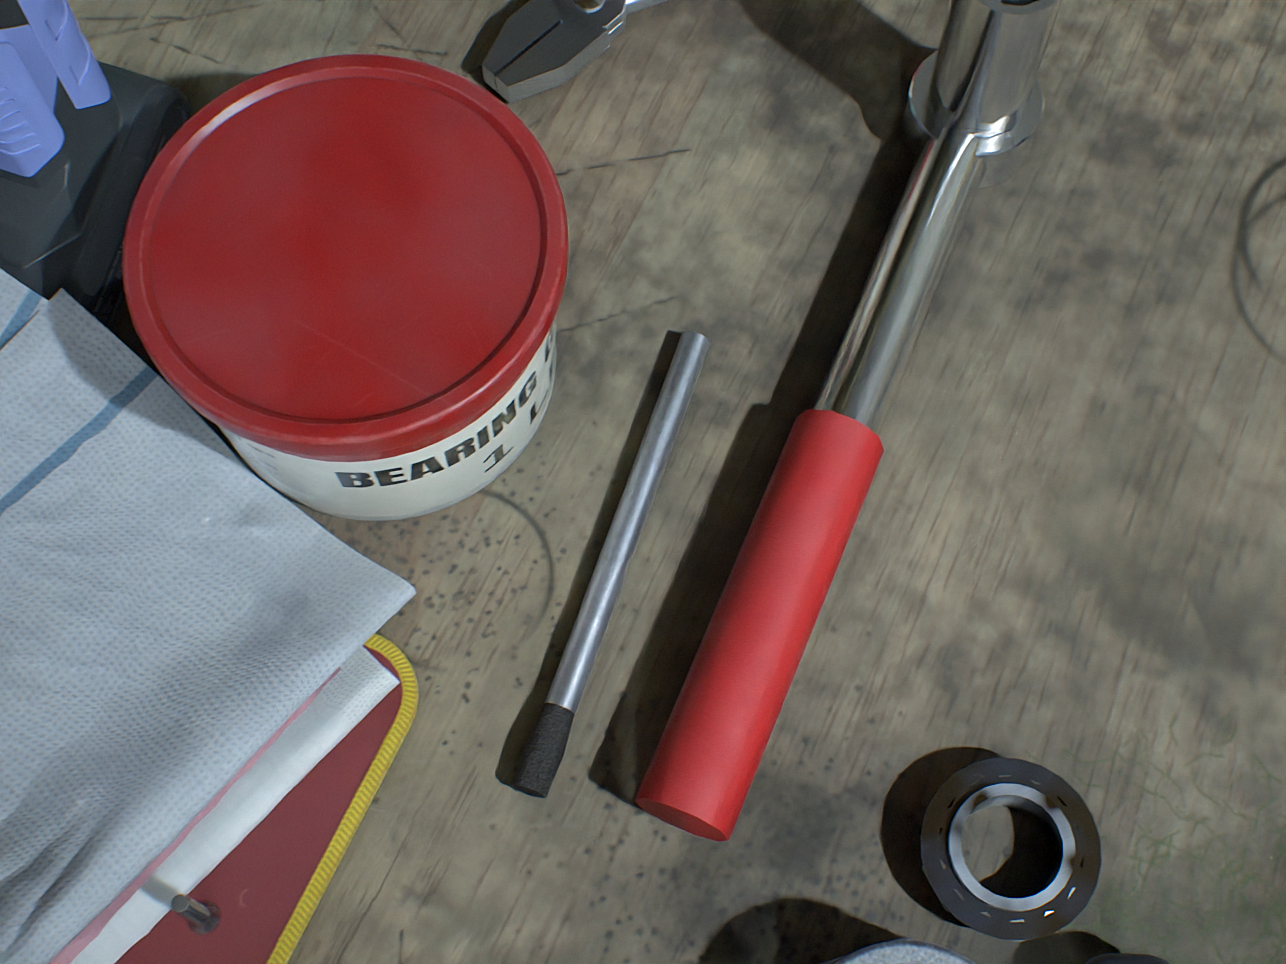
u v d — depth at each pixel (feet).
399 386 1.425
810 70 1.833
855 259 1.746
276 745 1.513
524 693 1.573
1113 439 1.670
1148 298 1.729
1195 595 1.609
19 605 1.548
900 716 1.565
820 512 1.549
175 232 1.480
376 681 1.530
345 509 1.603
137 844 1.437
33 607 1.547
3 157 1.545
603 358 1.703
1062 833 1.477
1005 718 1.565
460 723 1.563
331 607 1.553
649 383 1.693
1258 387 1.691
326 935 1.491
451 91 1.531
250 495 1.623
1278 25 1.855
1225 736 1.558
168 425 1.635
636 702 1.570
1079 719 1.564
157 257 1.471
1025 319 1.720
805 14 1.861
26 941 1.400
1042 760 1.550
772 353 1.705
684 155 1.793
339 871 1.512
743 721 1.480
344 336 1.442
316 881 1.496
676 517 1.639
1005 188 1.778
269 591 1.572
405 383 1.426
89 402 1.627
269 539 1.606
